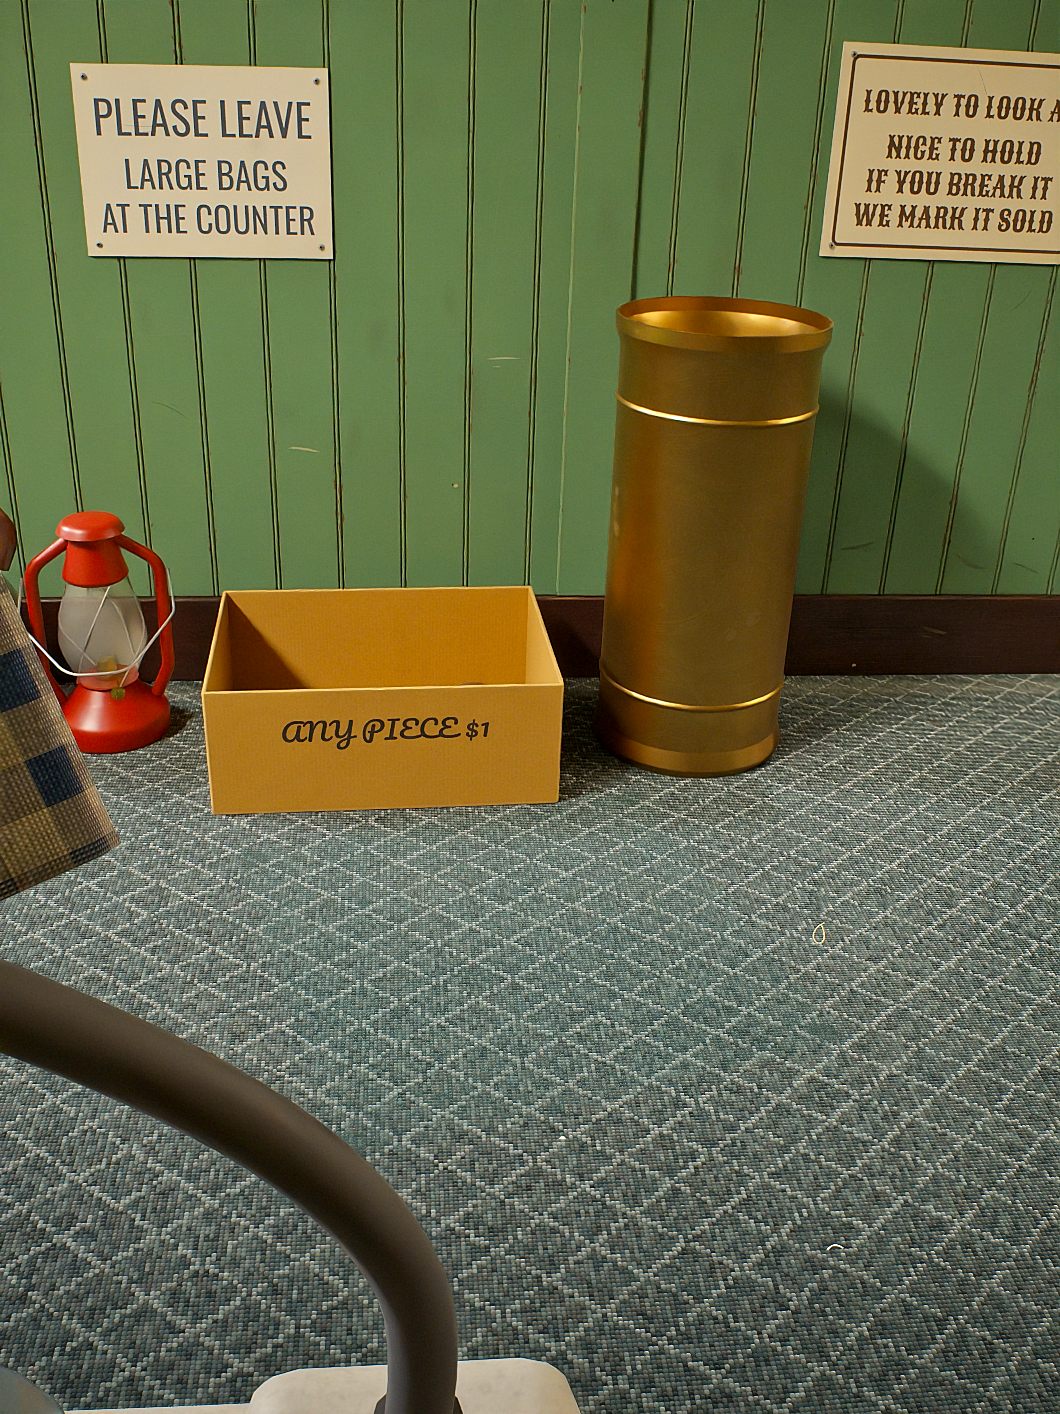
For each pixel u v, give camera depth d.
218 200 1.404
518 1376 0.553
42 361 1.466
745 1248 0.901
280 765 1.357
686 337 1.267
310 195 1.410
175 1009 1.101
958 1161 0.978
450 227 1.442
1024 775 1.508
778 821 1.401
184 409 1.504
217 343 1.475
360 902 1.246
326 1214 0.444
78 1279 0.858
